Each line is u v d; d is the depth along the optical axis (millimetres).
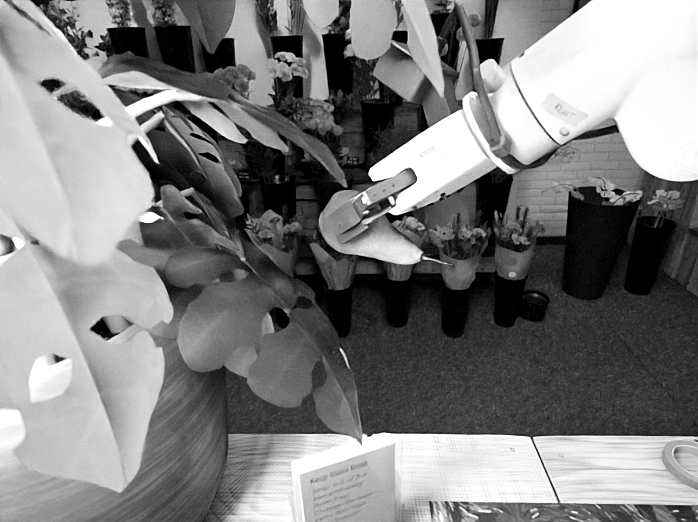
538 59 300
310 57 2871
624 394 1919
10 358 173
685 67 267
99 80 174
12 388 170
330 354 356
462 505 529
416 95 359
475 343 2288
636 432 1740
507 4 2692
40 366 360
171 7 2779
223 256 329
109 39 2722
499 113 318
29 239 209
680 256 2741
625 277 2849
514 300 2302
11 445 306
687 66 267
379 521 475
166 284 283
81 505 341
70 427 185
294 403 291
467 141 329
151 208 323
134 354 227
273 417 1868
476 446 608
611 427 1767
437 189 353
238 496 552
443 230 2086
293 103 2030
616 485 547
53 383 321
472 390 1983
